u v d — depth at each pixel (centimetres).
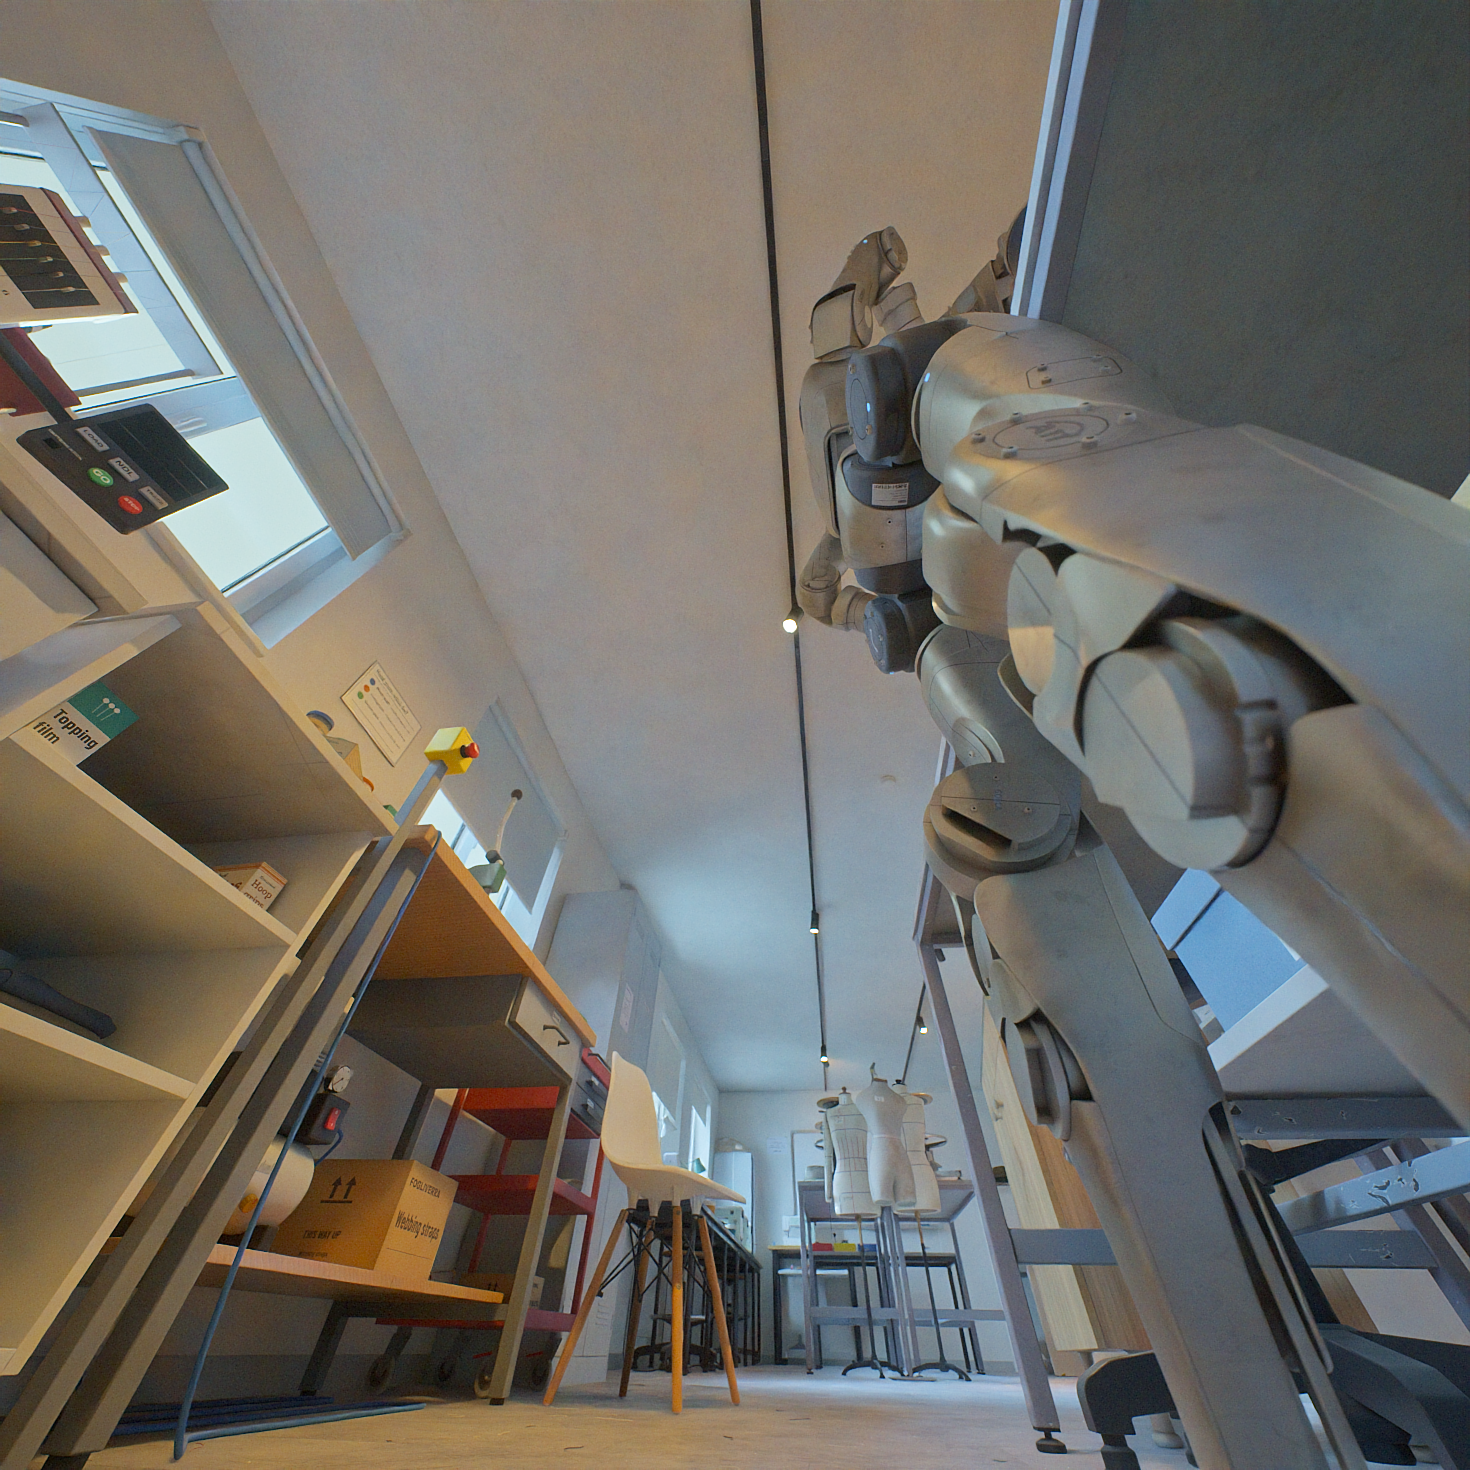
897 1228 396.9
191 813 104.2
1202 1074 24.9
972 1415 136.9
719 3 148.4
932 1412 141.4
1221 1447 18.4
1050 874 33.1
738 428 216.9
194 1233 70.6
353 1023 151.8
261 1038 81.4
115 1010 83.9
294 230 174.3
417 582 219.5
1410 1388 47.3
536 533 246.5
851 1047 654.9
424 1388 170.7
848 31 151.2
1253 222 56.1
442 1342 192.2
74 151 103.4
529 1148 232.9
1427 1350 61.3
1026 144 164.6
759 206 174.6
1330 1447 100.0
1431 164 53.2
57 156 103.9
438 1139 205.1
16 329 89.0
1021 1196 159.6
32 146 126.9
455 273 187.0
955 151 165.9
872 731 321.3
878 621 59.0
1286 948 42.6
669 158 168.0
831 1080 735.9
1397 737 9.3
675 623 275.8
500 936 142.5
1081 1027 27.0
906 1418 126.8
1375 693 9.8
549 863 328.4
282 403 170.5
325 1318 154.2
